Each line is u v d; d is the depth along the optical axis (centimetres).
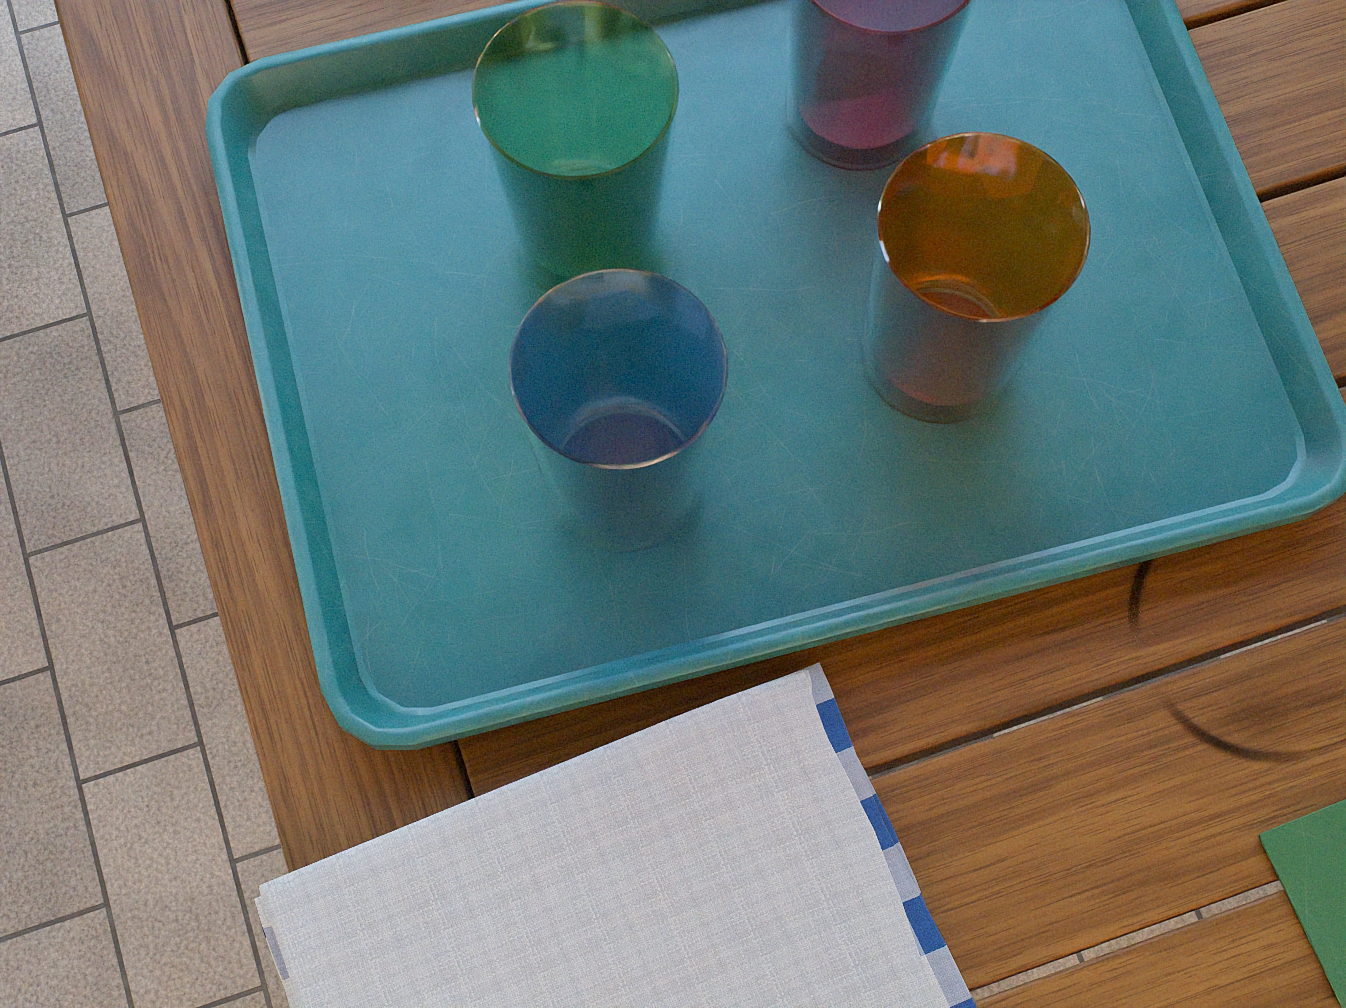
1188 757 69.3
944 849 68.2
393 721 68.3
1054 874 67.9
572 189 77.0
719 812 66.8
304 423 73.2
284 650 70.7
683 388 74.0
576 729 69.6
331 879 66.0
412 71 78.7
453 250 76.0
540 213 76.6
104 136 78.3
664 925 65.6
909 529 72.0
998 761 69.3
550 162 77.4
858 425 73.4
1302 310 73.2
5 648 146.9
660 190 77.0
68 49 79.8
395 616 70.7
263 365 72.3
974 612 71.2
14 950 138.9
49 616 147.8
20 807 142.6
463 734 67.9
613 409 73.7
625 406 73.7
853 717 69.8
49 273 158.1
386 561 71.5
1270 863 68.0
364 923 65.5
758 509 72.2
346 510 72.2
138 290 75.8
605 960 65.2
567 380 74.1
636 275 75.7
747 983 64.8
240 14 80.4
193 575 149.0
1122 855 68.1
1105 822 68.5
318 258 75.9
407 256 75.9
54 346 155.8
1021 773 69.1
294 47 79.8
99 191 160.8
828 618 69.0
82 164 161.8
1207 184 76.7
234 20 83.1
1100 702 70.1
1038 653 70.7
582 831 66.6
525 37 78.8
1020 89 78.7
